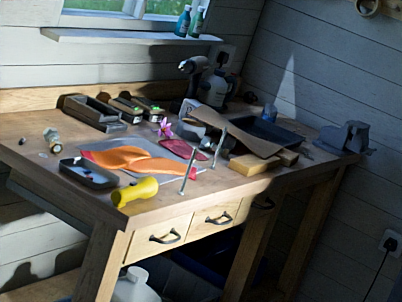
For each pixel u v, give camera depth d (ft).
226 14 10.931
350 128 10.421
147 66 9.899
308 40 11.414
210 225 8.295
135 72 9.742
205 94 10.515
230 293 9.972
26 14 7.828
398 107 10.887
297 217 11.756
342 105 11.264
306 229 11.345
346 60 11.174
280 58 11.646
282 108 11.706
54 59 8.437
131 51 9.496
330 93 11.332
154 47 9.852
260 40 11.770
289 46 11.561
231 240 11.794
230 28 11.177
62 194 6.996
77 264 10.471
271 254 12.017
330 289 11.615
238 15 11.209
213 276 10.626
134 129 8.864
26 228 9.254
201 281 9.892
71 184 6.939
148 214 6.910
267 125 10.523
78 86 8.842
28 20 7.884
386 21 10.854
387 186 11.065
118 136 8.477
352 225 11.362
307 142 10.655
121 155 7.773
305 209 11.683
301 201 11.719
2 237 8.962
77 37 8.209
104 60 9.143
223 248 11.872
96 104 8.813
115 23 9.050
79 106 8.537
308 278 11.765
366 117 11.114
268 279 11.837
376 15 10.784
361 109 11.138
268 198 9.243
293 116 11.635
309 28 11.389
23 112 8.238
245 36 11.626
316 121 11.472
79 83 8.945
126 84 9.568
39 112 8.393
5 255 9.142
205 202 7.728
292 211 11.785
